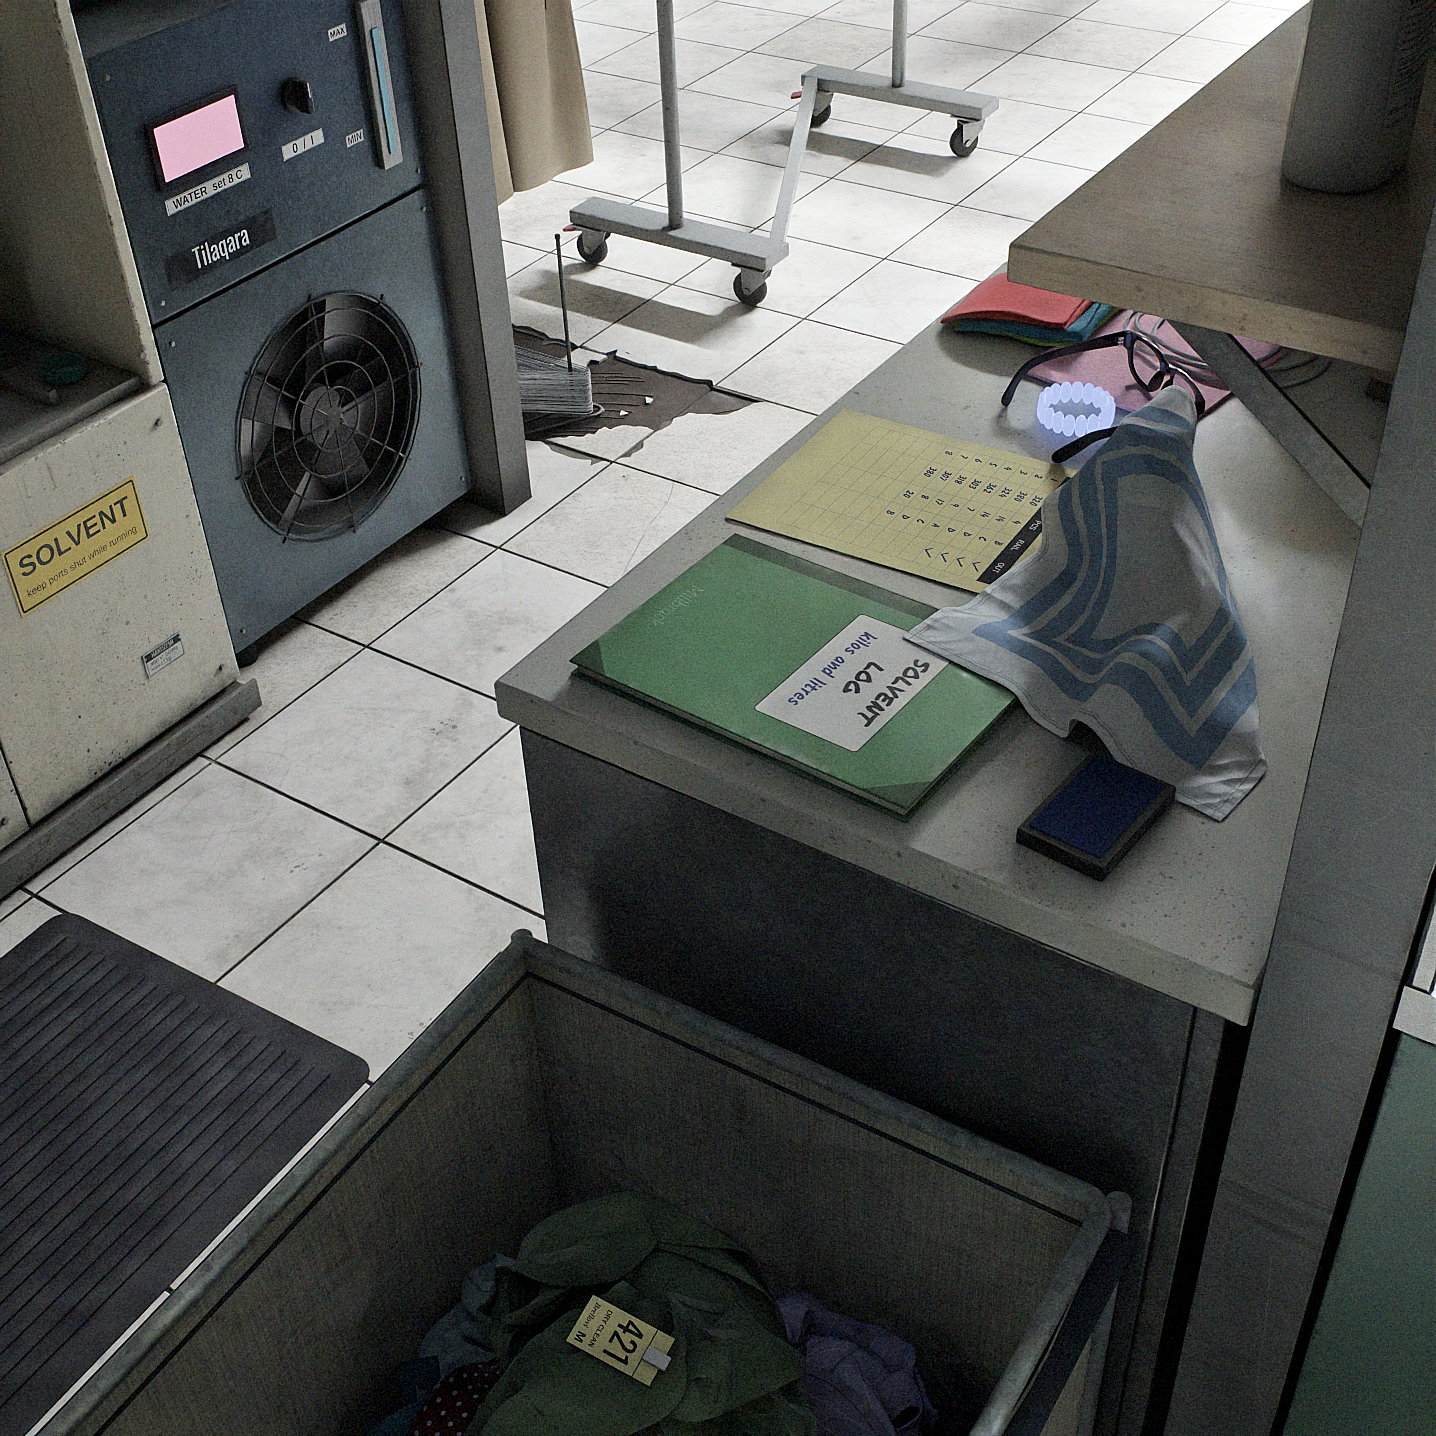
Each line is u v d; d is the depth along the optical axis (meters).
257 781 2.606
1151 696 1.242
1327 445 0.985
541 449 3.318
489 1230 1.519
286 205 2.538
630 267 3.918
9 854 2.408
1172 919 1.136
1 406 2.334
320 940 2.346
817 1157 1.363
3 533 2.266
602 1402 1.130
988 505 1.522
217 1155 2.069
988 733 1.284
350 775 2.606
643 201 4.200
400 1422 1.369
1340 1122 1.099
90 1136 2.101
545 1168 1.575
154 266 2.378
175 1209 2.016
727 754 1.280
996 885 1.167
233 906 2.402
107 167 2.219
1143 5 5.163
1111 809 1.195
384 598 2.958
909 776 1.232
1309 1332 1.336
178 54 2.301
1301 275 0.897
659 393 3.481
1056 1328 1.170
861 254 3.925
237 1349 1.248
